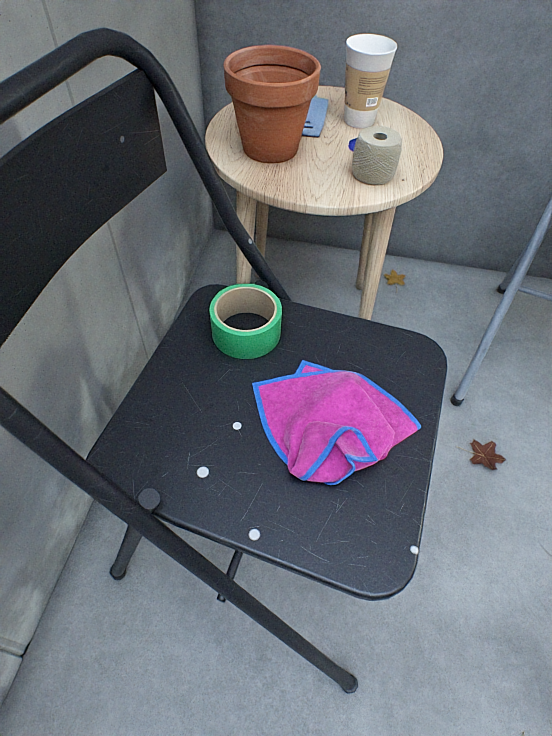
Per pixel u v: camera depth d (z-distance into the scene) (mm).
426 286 1402
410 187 818
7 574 719
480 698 798
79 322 801
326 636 845
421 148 898
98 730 755
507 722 779
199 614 860
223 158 854
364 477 540
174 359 633
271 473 540
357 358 645
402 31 1026
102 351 902
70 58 414
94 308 844
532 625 867
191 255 1343
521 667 827
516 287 1030
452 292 1391
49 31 605
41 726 756
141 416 579
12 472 687
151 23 872
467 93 1095
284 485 531
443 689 804
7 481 679
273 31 1072
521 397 1172
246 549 489
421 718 779
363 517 512
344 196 795
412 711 784
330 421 563
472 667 824
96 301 846
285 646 834
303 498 523
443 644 844
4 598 722
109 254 864
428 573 915
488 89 1081
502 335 1295
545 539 963
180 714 771
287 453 550
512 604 887
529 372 1221
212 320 613
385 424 559
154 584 887
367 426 552
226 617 858
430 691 801
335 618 863
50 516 816
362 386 613
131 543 633
